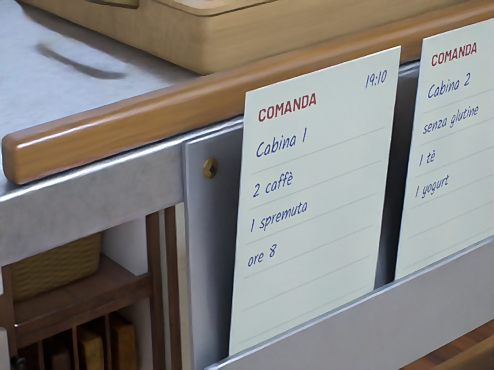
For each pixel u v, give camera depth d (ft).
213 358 1.838
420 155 1.957
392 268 2.047
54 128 1.611
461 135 2.009
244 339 1.837
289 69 1.834
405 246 2.012
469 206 2.091
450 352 10.912
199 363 1.823
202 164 1.750
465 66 1.955
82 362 7.731
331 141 1.812
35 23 2.291
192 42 1.959
